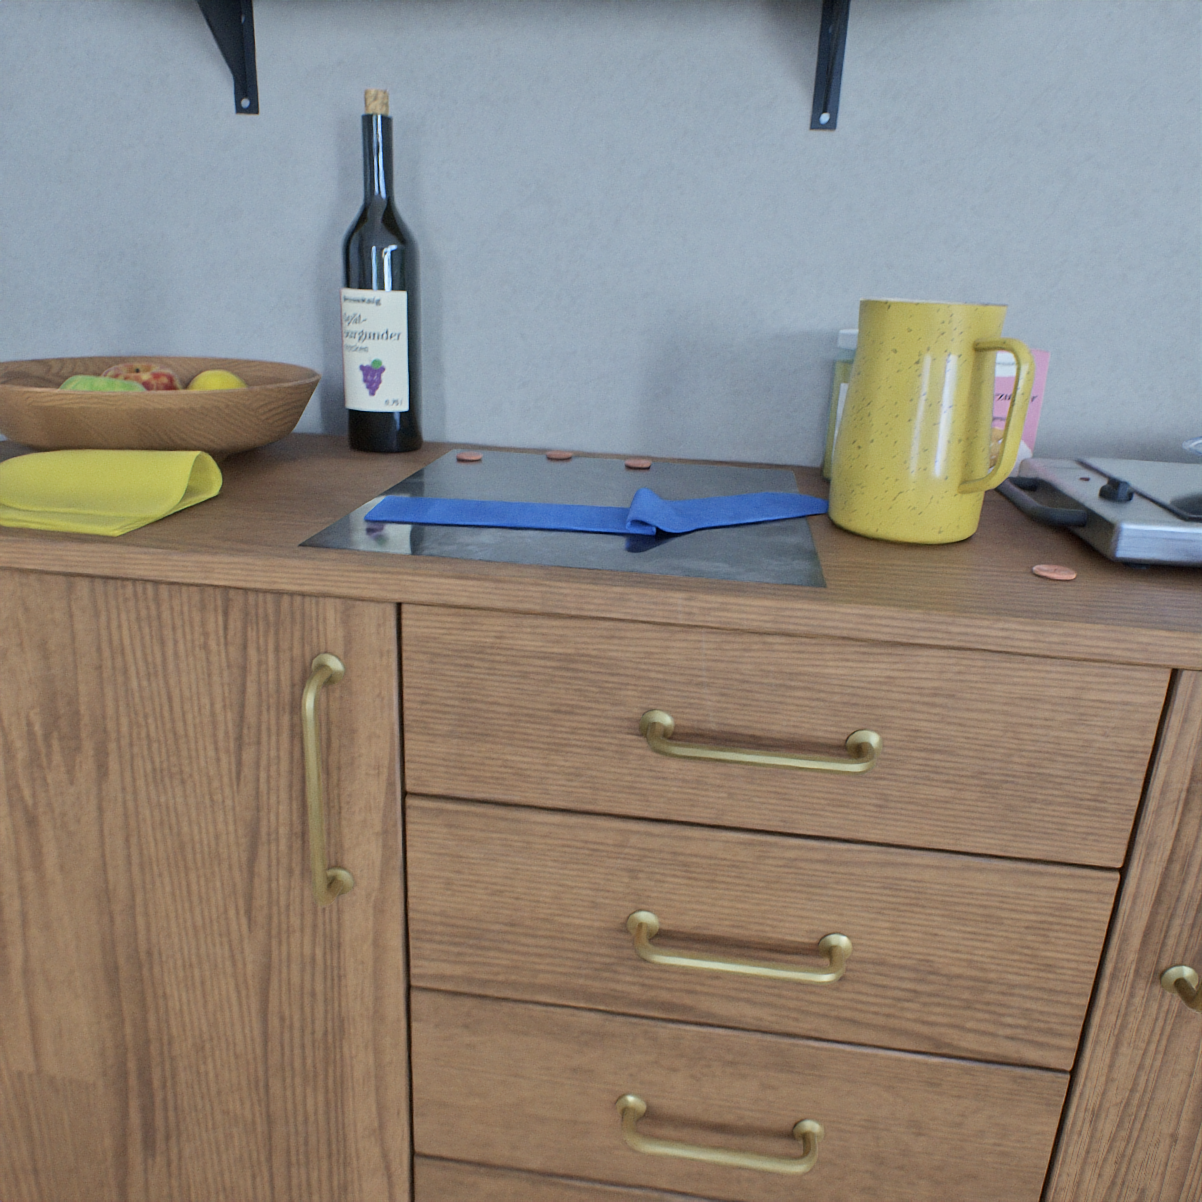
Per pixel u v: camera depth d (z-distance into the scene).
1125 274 0.913
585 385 1.010
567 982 0.689
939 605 0.572
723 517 0.744
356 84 0.948
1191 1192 0.674
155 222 1.016
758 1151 0.714
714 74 0.905
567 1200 0.753
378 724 0.643
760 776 0.619
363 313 0.899
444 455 0.947
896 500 0.686
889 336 0.669
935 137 0.898
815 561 0.647
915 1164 0.699
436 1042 0.721
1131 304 0.920
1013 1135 0.680
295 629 0.629
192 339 1.050
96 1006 0.753
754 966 0.623
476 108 0.941
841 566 0.641
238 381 0.913
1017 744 0.590
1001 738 0.590
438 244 0.985
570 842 0.653
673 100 0.917
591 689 0.616
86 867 0.712
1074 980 0.635
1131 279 0.913
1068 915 0.621
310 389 0.860
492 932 0.684
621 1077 0.709
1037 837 0.607
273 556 0.608
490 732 0.635
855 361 0.706
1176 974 0.619
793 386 0.983
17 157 1.013
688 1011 0.683
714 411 1.001
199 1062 0.757
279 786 0.668
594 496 0.804
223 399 0.766
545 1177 0.750
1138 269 0.910
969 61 0.876
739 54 0.898
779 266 0.950
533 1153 0.743
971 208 0.912
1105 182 0.891
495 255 0.981
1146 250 0.904
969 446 0.677
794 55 0.892
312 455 0.923
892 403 0.674
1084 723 0.581
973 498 0.694
